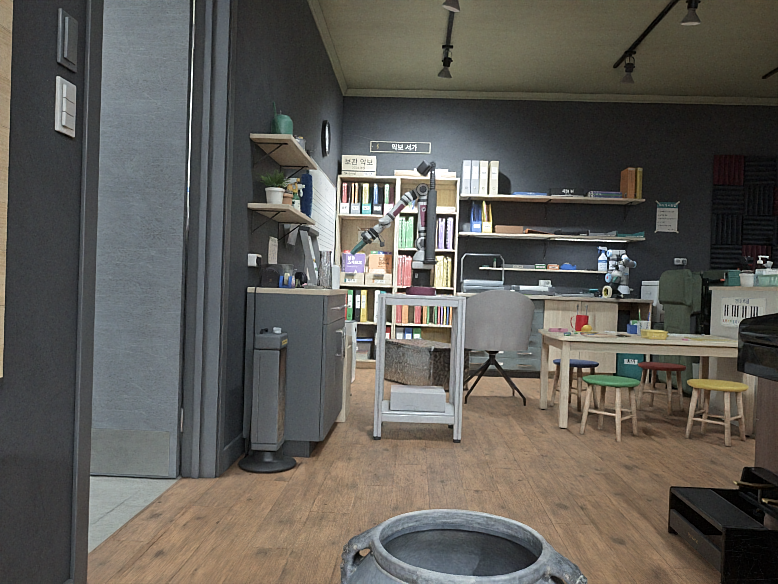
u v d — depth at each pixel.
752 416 3.806
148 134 2.616
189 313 2.666
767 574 1.827
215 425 2.666
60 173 1.442
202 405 2.668
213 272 2.661
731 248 6.429
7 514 1.293
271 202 3.100
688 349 3.823
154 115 2.615
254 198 3.161
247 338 3.036
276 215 3.347
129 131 2.619
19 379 1.317
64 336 1.482
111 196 2.625
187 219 2.655
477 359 6.008
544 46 5.255
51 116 1.399
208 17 2.639
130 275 2.625
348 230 6.585
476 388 5.298
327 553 1.966
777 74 5.728
